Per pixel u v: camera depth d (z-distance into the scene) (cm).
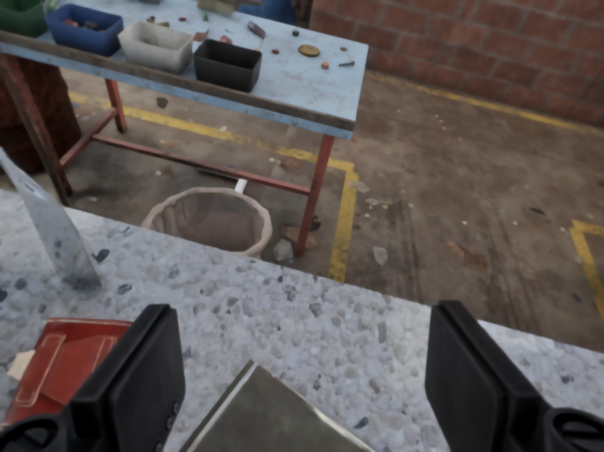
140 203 188.0
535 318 181.9
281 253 182.0
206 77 122.7
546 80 296.4
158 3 156.1
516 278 196.1
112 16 127.4
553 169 265.6
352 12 287.1
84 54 118.9
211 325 60.4
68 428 7.2
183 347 57.5
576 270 206.7
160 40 130.1
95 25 125.7
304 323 63.2
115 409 7.1
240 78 120.4
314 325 63.2
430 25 283.5
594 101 301.1
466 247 204.5
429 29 285.6
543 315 183.8
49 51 120.4
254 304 63.9
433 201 223.9
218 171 189.2
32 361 48.2
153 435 8.8
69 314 57.9
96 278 59.8
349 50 157.9
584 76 289.1
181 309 61.3
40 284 60.2
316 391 56.5
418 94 302.9
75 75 246.4
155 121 229.8
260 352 58.9
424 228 208.5
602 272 208.9
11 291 58.7
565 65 286.0
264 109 121.1
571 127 308.5
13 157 178.4
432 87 314.2
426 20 281.5
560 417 6.8
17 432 6.6
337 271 180.9
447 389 9.4
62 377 47.4
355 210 208.9
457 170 247.0
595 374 65.8
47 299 58.8
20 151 177.8
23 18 119.3
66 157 176.8
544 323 180.9
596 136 305.7
